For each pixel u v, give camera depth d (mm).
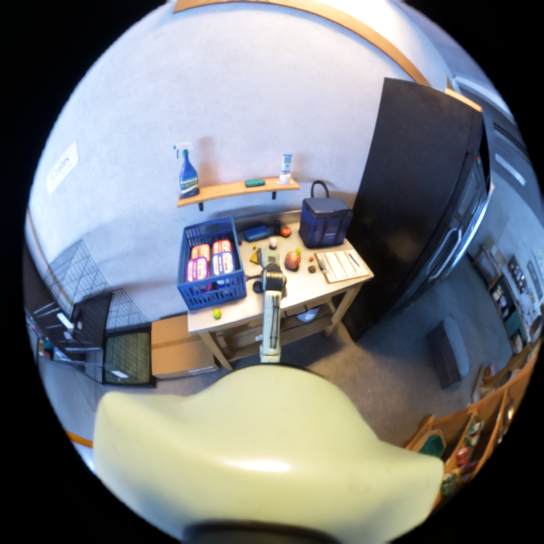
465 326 1717
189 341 1258
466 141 302
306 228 1040
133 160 526
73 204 351
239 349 1215
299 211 1195
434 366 1357
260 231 1085
